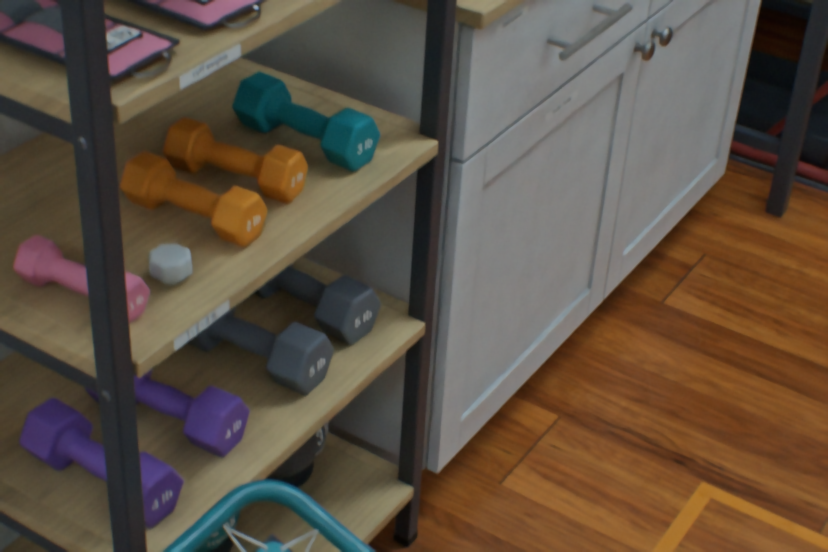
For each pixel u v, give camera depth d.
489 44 1.665
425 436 1.987
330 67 1.764
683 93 2.368
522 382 2.180
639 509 2.108
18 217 1.461
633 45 2.070
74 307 1.342
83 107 1.113
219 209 1.418
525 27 1.733
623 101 2.118
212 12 1.246
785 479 2.178
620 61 2.048
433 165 1.659
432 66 1.591
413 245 1.737
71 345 1.295
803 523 2.102
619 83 2.091
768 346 2.450
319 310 1.722
